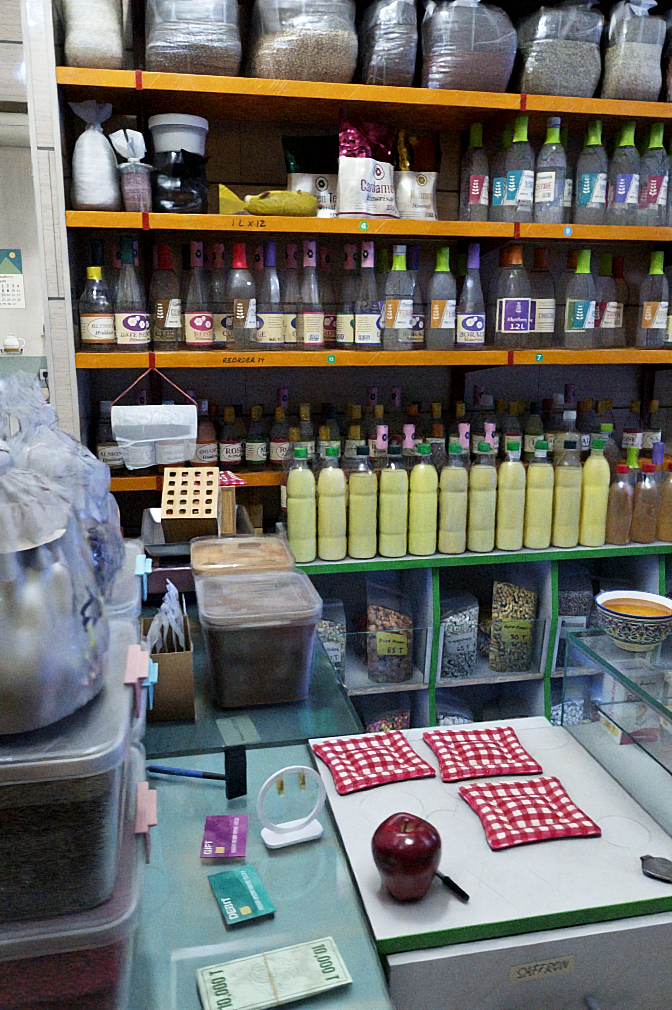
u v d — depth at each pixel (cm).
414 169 218.1
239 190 232.3
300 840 101.4
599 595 123.6
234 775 110.0
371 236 235.3
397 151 215.6
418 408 245.8
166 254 208.3
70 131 209.8
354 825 104.9
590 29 205.0
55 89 182.3
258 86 190.5
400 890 89.6
